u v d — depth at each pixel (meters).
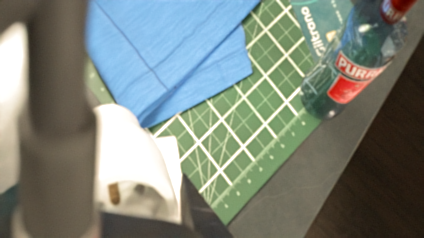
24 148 0.061
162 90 0.431
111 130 0.242
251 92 0.458
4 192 0.211
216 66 0.455
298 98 0.464
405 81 1.704
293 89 0.465
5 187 0.409
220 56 0.458
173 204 0.236
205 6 0.464
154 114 0.436
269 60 0.469
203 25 0.459
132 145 0.236
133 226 0.096
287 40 0.477
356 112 0.473
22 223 0.069
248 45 0.469
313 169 0.453
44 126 0.059
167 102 0.440
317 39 0.480
